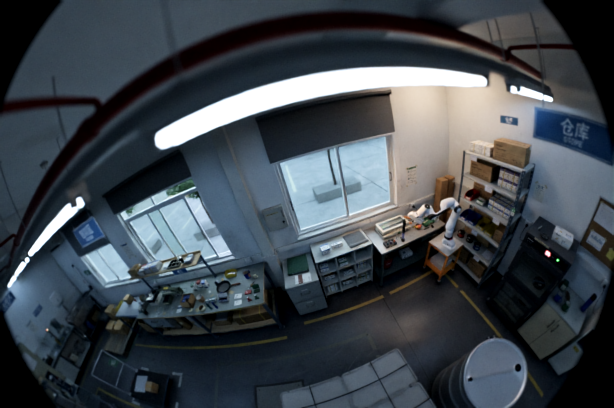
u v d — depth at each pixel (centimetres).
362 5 56.0
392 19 36.0
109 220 184.9
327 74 37.4
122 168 162.2
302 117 181.3
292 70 31.7
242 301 196.8
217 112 33.8
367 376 109.1
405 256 256.3
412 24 36.8
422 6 30.8
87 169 31.4
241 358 192.0
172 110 30.5
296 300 224.1
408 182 240.7
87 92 46.1
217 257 251.3
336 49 32.7
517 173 102.2
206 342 219.0
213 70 30.8
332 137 195.6
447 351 127.6
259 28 34.9
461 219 198.5
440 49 33.1
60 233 163.1
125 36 33.6
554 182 68.4
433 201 267.0
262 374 168.4
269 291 274.7
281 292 291.0
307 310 239.7
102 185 161.8
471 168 165.6
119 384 118.4
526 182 106.9
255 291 206.2
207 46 34.6
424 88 180.8
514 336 88.0
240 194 197.0
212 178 194.7
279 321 224.2
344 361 166.3
